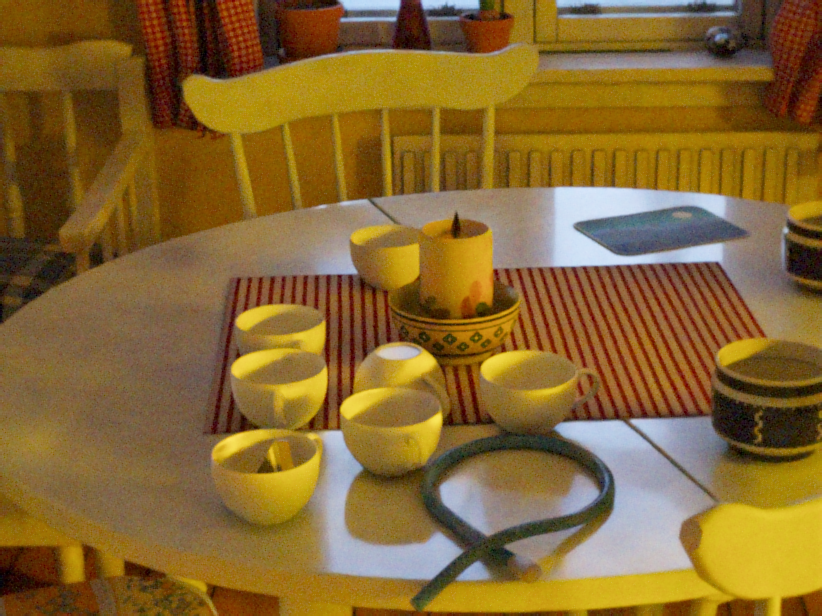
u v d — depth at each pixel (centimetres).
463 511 165.8
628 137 322.1
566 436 181.3
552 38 328.5
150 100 323.5
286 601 167.5
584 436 181.2
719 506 126.7
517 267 232.6
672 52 325.0
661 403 188.2
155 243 324.2
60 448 181.6
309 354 187.3
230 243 245.4
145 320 217.0
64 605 207.2
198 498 169.8
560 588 153.1
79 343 210.1
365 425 177.8
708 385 192.6
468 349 196.9
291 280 229.2
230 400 191.9
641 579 153.6
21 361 205.0
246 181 276.2
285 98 277.7
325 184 334.6
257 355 187.7
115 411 190.4
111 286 229.4
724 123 326.3
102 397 194.2
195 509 167.6
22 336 212.8
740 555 129.0
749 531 128.0
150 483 173.2
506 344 206.0
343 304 220.3
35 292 285.3
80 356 206.1
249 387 179.9
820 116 317.4
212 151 333.5
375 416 178.4
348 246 242.8
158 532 163.3
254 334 192.9
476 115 328.2
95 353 206.8
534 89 324.3
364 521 164.4
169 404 191.9
